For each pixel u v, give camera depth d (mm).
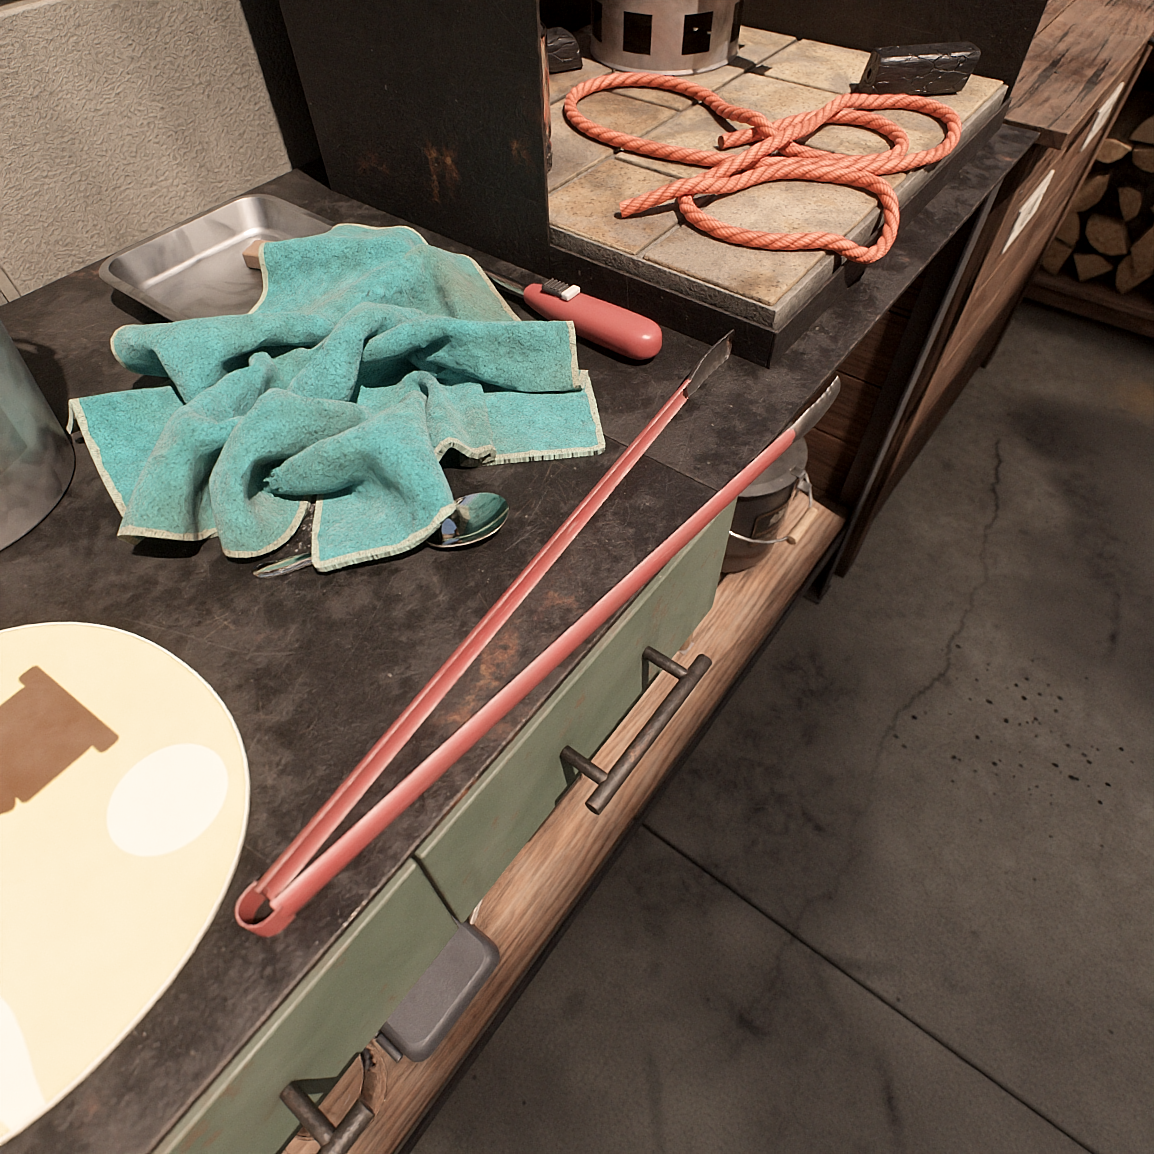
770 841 1105
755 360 528
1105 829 1108
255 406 408
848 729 1215
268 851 322
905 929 1028
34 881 313
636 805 922
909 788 1152
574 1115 905
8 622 400
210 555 427
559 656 367
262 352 481
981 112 696
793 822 1122
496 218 595
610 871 1082
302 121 732
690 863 1088
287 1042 342
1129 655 1293
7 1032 279
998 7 704
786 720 1227
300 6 577
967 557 1434
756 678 1277
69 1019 282
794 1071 929
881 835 1108
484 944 794
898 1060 935
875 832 1111
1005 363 1806
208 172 683
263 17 658
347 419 437
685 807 1139
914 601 1372
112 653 384
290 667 379
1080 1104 904
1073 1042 943
